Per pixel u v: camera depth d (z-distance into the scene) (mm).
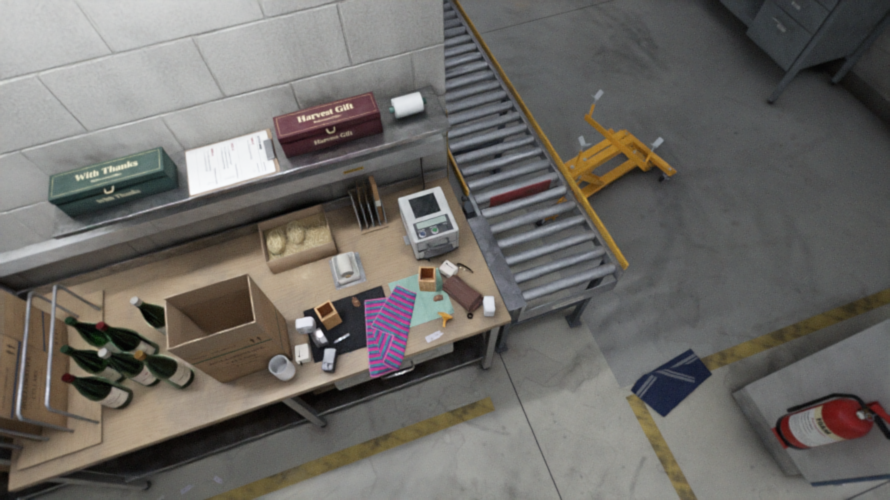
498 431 2512
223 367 1755
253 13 1417
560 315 2822
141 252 2118
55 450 1761
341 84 1727
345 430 2541
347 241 2183
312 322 1916
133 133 1616
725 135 3467
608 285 2142
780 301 2818
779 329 2734
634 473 2391
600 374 2642
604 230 2126
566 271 2964
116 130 1587
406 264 2113
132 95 1504
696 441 2455
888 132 3429
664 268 2952
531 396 2595
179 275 2124
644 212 3161
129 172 1559
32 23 1252
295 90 1685
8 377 1609
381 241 2176
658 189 3250
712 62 3854
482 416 2552
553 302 2086
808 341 2694
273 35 1493
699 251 3002
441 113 1787
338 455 2480
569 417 2535
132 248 2080
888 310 2768
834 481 2065
